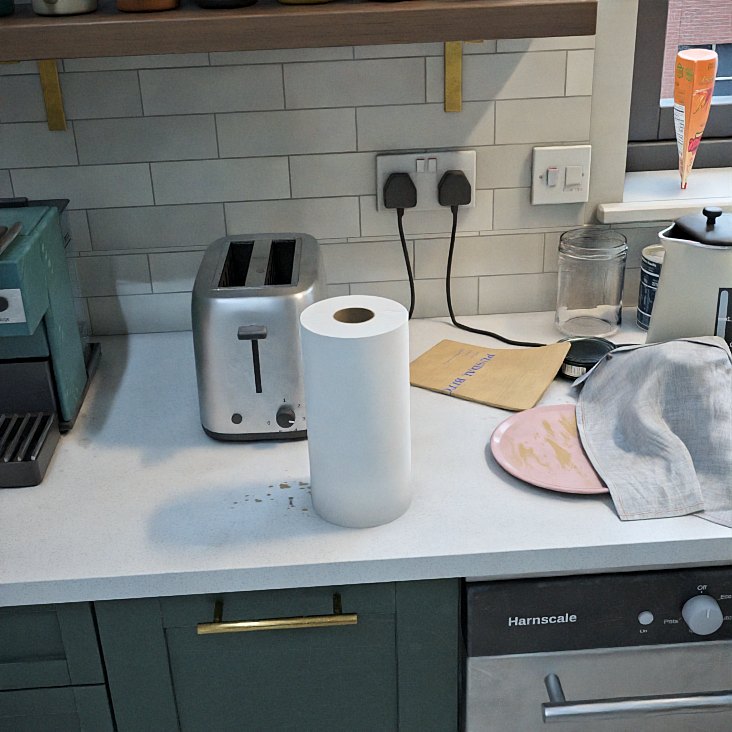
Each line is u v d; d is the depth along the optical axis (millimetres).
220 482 1198
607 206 1538
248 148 1479
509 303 1608
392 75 1446
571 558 1069
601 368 1319
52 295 1247
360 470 1073
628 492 1129
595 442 1228
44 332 1250
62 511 1155
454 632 1154
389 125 1476
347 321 1081
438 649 1163
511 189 1528
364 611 1134
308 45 1203
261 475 1209
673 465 1158
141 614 1117
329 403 1047
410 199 1494
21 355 1260
